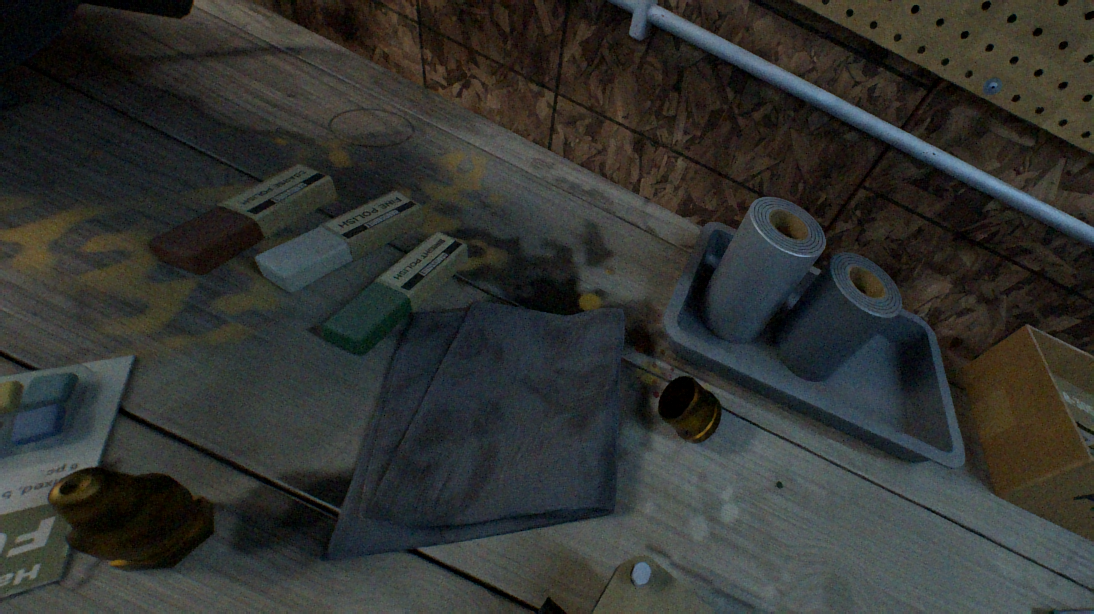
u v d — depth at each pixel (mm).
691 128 522
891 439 395
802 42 432
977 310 561
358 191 431
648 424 370
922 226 513
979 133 436
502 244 450
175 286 313
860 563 353
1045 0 342
